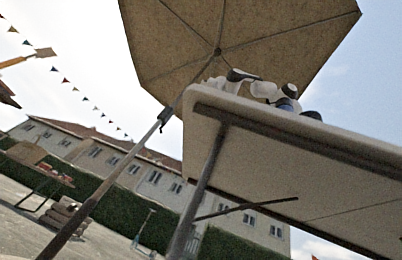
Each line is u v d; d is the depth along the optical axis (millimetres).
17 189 3537
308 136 405
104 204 5719
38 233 1267
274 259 5211
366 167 376
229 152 586
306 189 581
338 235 770
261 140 478
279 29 1414
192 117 515
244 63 1809
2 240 861
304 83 1544
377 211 526
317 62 1387
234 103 414
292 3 1222
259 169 597
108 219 5415
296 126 396
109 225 5314
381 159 377
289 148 460
